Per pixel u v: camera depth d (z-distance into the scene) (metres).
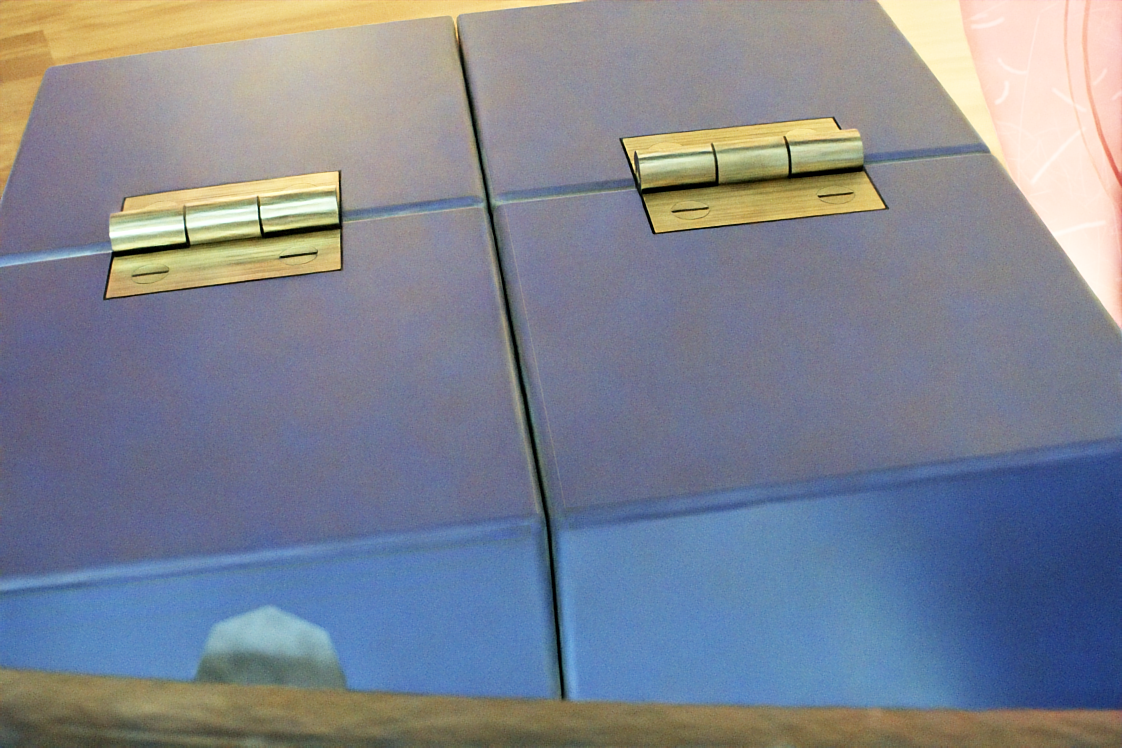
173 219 0.107
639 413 0.089
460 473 0.086
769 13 0.132
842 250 0.101
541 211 0.108
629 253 0.103
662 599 0.086
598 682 0.088
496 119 0.119
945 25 1.231
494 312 0.098
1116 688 0.093
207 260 0.106
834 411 0.088
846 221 0.104
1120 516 0.087
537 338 0.096
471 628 0.086
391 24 0.135
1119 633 0.091
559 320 0.097
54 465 0.089
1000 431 0.086
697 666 0.089
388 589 0.084
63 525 0.084
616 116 0.118
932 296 0.097
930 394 0.089
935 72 1.252
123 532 0.084
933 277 0.098
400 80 0.126
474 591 0.084
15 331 0.100
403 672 0.087
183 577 0.082
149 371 0.096
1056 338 0.092
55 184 0.116
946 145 0.112
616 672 0.088
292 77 0.128
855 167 0.110
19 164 0.119
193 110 0.124
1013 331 0.093
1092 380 0.089
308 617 0.084
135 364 0.096
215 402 0.093
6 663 0.084
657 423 0.088
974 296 0.096
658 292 0.099
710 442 0.087
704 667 0.089
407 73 0.127
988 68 0.741
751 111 0.118
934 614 0.089
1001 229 0.102
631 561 0.084
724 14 0.132
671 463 0.086
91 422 0.092
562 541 0.083
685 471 0.085
